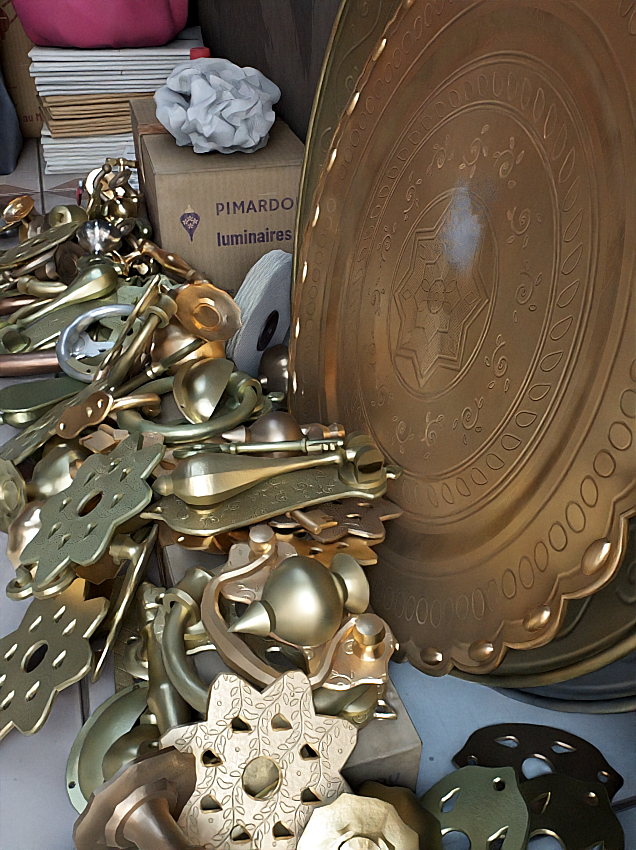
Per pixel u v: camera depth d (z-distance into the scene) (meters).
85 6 1.263
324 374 0.641
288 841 0.342
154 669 0.453
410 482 0.506
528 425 0.399
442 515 0.467
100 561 0.513
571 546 0.349
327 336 0.645
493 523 0.418
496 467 0.421
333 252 0.645
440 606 0.446
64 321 0.853
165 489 0.456
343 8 0.646
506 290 0.428
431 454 0.485
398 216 0.556
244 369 0.741
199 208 0.893
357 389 0.592
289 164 0.892
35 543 0.487
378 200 0.589
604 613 0.347
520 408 0.407
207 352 0.646
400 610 0.487
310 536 0.506
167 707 0.431
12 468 0.546
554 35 0.407
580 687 0.380
